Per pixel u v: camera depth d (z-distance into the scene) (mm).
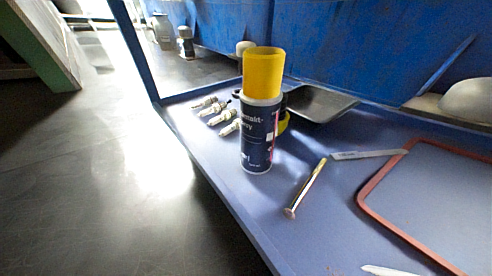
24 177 521
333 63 691
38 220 424
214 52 1756
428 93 526
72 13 2418
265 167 282
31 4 1112
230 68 1332
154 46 1952
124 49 1797
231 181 281
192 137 376
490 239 226
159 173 512
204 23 1326
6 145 630
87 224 407
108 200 450
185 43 1495
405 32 526
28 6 987
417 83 543
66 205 447
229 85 606
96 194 465
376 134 375
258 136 237
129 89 1009
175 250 357
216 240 367
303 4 705
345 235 219
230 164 310
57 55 902
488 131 403
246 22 977
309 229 223
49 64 898
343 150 337
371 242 214
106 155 579
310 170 297
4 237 403
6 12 789
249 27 973
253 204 249
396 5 523
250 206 246
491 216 247
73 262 356
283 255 201
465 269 203
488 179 290
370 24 573
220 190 243
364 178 285
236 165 308
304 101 500
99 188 479
